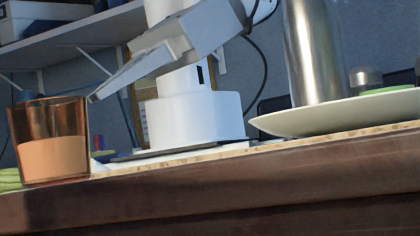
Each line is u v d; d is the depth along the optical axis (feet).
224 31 3.530
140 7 7.520
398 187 1.293
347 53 7.389
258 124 1.937
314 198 1.398
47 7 9.043
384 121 1.784
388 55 7.127
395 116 1.757
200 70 4.316
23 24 8.802
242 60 8.172
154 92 8.952
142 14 7.839
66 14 9.203
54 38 8.411
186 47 3.432
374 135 1.321
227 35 3.535
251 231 1.580
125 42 9.215
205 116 4.212
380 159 1.311
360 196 1.346
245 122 8.184
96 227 1.871
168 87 4.296
